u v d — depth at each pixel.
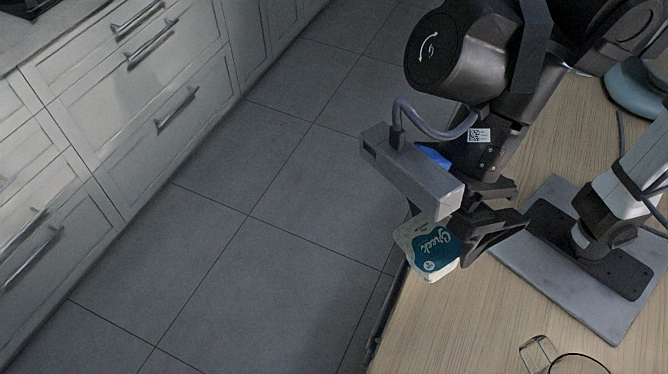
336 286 1.661
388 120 2.187
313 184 1.948
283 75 2.390
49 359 1.499
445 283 0.691
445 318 0.657
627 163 0.544
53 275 1.446
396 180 0.329
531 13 0.283
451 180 0.304
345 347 1.526
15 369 1.480
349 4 2.808
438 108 2.240
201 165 2.011
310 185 1.945
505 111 0.332
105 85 1.370
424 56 0.304
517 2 0.319
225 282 1.669
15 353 1.495
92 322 1.576
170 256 1.734
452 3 0.285
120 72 1.406
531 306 0.669
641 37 0.288
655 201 0.565
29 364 1.489
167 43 1.551
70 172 1.364
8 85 1.098
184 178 1.966
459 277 0.697
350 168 2.003
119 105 1.450
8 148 1.147
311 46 2.545
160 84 1.591
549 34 0.280
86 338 1.542
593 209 0.609
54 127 1.249
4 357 1.371
